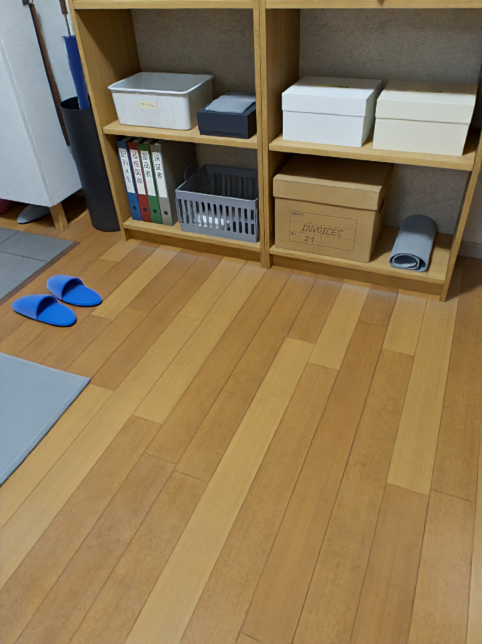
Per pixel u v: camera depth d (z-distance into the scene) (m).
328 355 1.380
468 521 0.989
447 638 0.833
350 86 1.413
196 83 1.683
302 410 1.232
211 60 1.662
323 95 1.359
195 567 0.948
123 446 1.177
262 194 1.561
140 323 1.536
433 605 0.874
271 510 1.030
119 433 1.208
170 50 1.697
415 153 1.341
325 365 1.350
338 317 1.506
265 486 1.074
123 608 0.898
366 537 0.975
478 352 1.357
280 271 1.718
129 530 1.013
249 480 1.087
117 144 1.720
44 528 1.026
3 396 1.317
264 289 1.640
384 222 1.766
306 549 0.963
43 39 1.709
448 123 1.275
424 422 1.184
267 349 1.413
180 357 1.406
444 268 1.538
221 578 0.929
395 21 1.387
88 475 1.120
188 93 1.520
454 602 0.876
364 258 1.577
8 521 1.043
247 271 1.729
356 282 1.643
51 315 1.566
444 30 1.355
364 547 0.960
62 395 1.303
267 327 1.488
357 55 1.477
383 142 1.366
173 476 1.106
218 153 1.865
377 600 0.885
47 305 1.609
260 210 1.600
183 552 0.971
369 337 1.429
